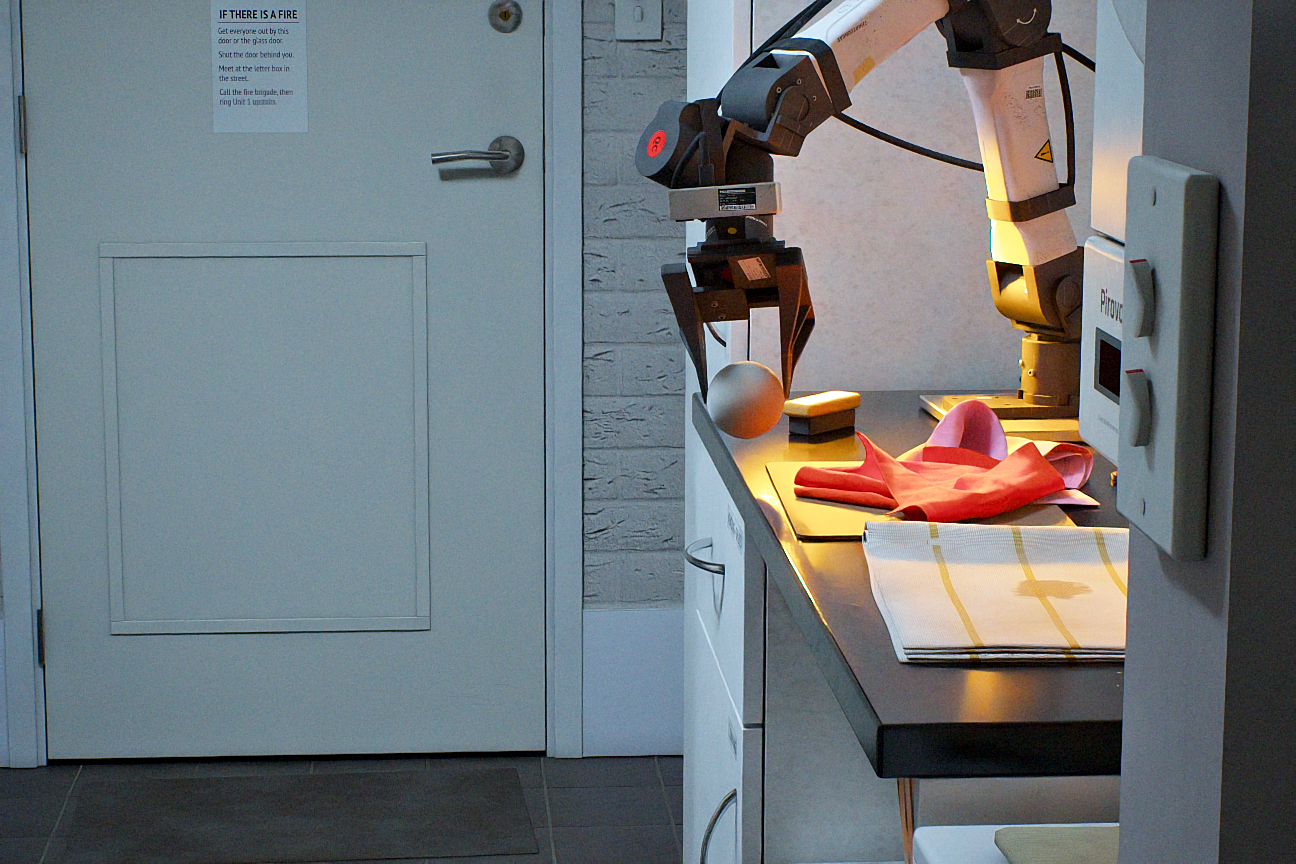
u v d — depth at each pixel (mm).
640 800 4469
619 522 4643
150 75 4467
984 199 2814
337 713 4669
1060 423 2559
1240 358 810
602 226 4556
